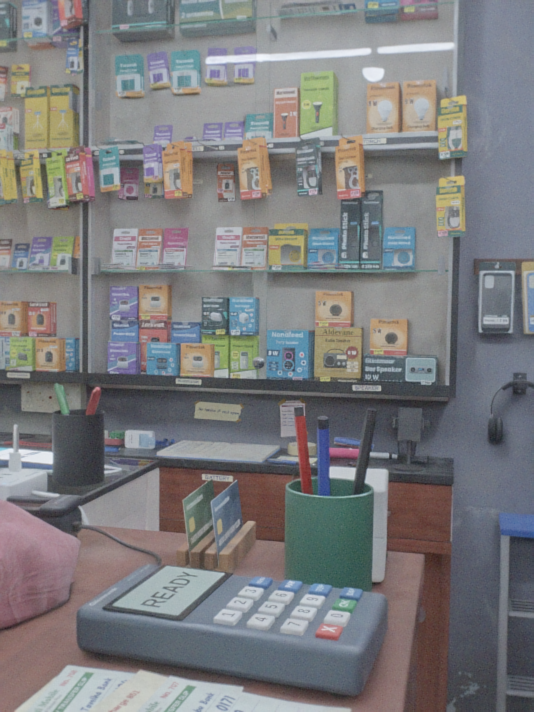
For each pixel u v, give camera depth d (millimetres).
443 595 1917
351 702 416
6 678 437
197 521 649
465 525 2140
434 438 2149
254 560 654
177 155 2055
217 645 435
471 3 2066
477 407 2116
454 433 2135
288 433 2247
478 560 2136
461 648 2160
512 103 2054
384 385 2026
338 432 2215
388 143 1992
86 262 2218
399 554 676
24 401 2408
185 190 2072
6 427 2481
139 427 2366
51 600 535
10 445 2233
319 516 519
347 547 521
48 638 492
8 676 439
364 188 1981
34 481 936
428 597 1965
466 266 2105
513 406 2093
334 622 444
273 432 2263
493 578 2129
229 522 658
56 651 473
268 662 426
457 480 2140
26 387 2404
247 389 2119
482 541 2131
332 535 518
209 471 2053
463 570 2148
